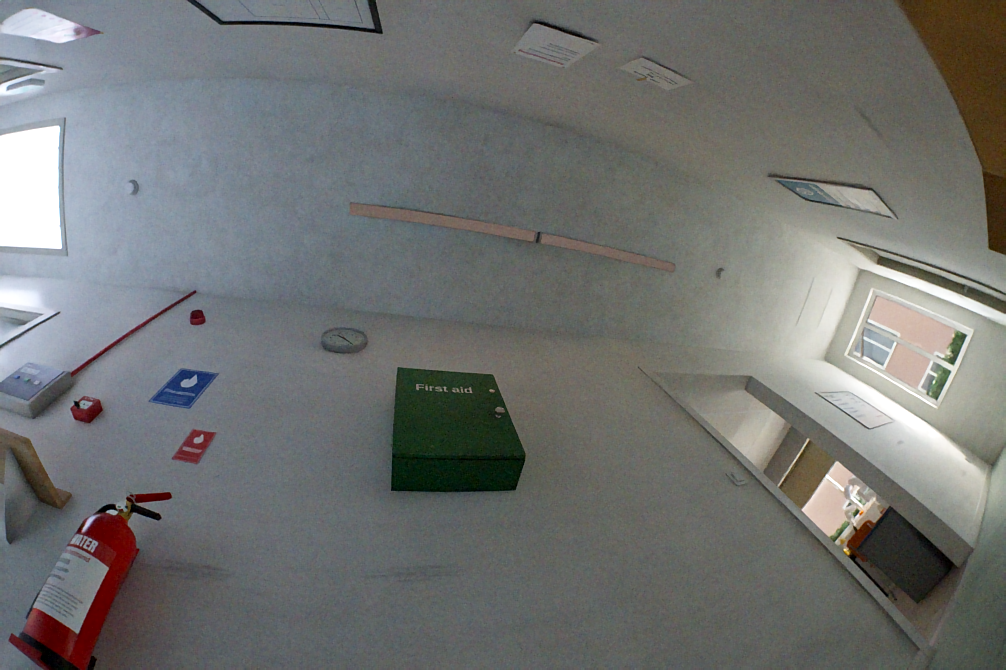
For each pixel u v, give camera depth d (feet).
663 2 1.803
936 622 1.769
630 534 3.205
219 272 6.196
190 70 4.050
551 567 2.732
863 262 9.521
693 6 1.725
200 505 2.299
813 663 1.679
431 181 6.667
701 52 2.304
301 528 2.508
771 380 8.592
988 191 0.765
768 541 3.161
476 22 2.766
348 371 5.043
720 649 1.979
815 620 2.099
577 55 3.114
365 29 3.011
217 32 2.777
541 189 7.238
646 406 5.921
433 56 3.837
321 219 6.411
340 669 1.566
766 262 9.600
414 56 3.890
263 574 2.002
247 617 1.651
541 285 8.111
